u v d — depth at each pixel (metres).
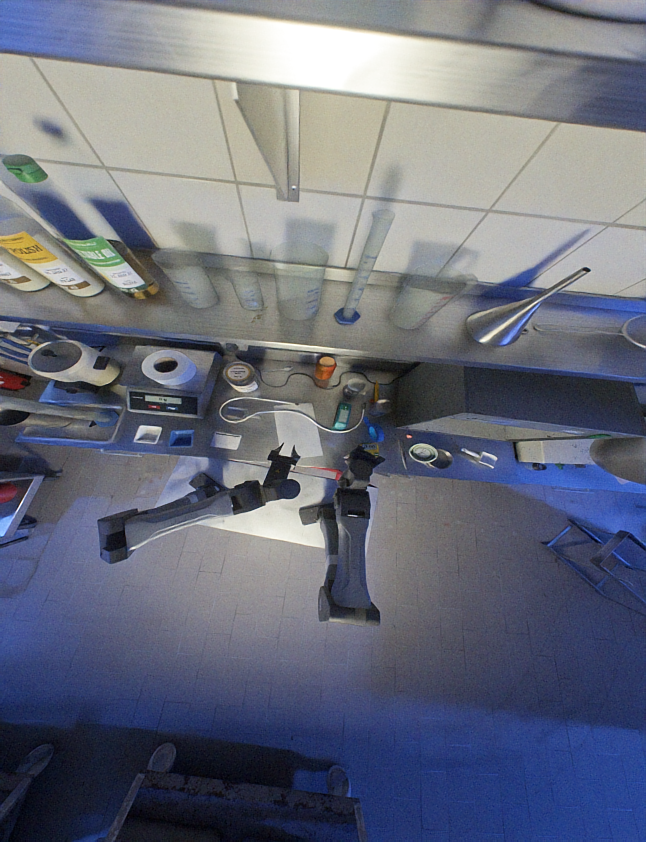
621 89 0.111
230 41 0.107
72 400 0.811
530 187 0.292
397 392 0.889
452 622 1.368
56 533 1.416
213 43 0.108
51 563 1.363
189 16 0.101
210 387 0.807
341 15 0.101
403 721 1.212
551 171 0.275
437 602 1.398
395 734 1.194
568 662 1.333
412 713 1.224
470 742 1.200
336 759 1.152
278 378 0.883
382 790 1.125
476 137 0.252
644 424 0.502
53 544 1.396
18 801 0.937
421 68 0.110
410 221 0.347
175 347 0.813
